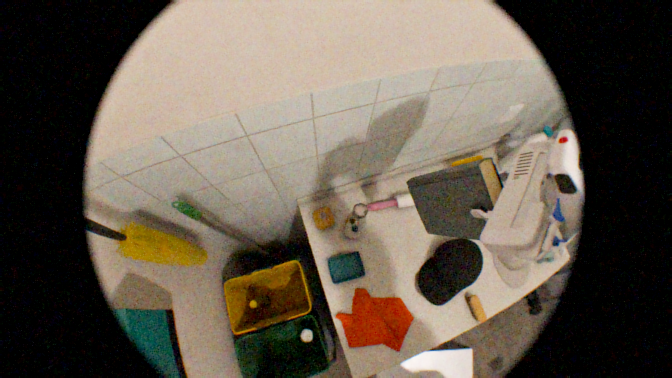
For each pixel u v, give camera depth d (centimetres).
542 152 29.6
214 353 70.2
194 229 78.1
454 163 90.7
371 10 30.6
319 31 31.4
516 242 25.1
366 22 32.2
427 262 78.1
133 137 35.4
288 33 30.2
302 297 112.9
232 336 87.9
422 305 73.8
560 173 19.7
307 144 56.0
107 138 32.7
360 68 40.3
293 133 50.5
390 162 82.9
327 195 88.2
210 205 66.8
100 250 39.4
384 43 36.7
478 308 69.9
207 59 29.3
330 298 74.6
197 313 70.1
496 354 138.1
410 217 86.5
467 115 69.3
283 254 167.4
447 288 71.3
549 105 83.1
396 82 46.3
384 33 34.9
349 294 75.2
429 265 76.6
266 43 30.5
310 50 33.9
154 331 40.7
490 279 77.0
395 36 36.0
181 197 57.4
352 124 54.7
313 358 94.0
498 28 39.0
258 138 48.1
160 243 51.4
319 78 39.5
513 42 43.6
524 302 152.5
